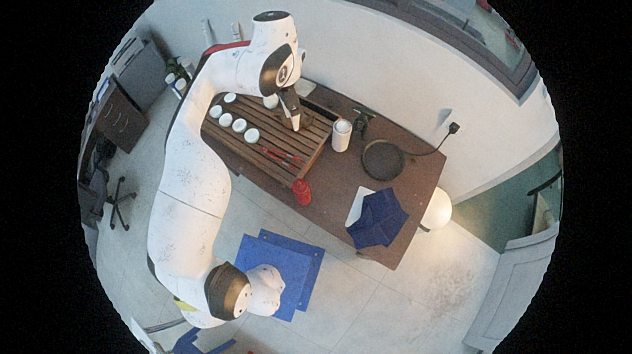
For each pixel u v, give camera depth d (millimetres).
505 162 682
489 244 1352
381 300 1267
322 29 718
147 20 1118
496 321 858
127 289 1186
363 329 1202
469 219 1426
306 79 1022
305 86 988
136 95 1495
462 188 1047
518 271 960
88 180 1264
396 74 730
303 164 825
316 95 987
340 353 1142
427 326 1181
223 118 874
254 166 876
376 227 772
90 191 792
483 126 645
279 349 1150
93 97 942
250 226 1428
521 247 1091
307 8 647
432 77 637
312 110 949
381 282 1307
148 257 284
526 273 837
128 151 1566
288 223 1436
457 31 450
